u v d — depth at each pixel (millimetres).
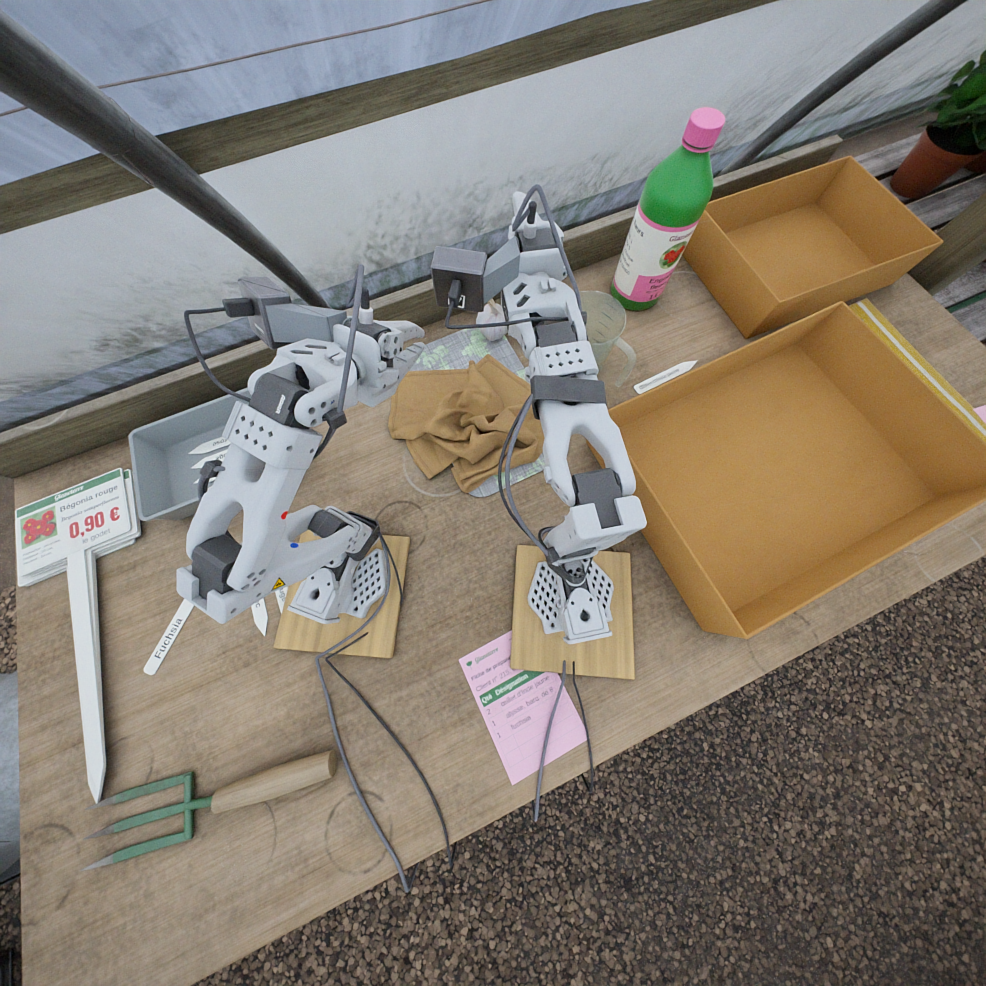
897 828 1067
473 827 408
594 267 659
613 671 445
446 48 558
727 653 457
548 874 1051
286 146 616
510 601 482
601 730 434
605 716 439
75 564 495
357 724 442
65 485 548
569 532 277
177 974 375
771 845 1061
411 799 417
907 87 1682
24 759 438
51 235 647
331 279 1328
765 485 519
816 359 575
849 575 398
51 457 546
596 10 607
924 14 1032
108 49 393
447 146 856
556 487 278
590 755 424
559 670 446
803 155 640
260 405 248
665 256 522
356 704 448
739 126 1395
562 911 1025
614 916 1019
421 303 579
